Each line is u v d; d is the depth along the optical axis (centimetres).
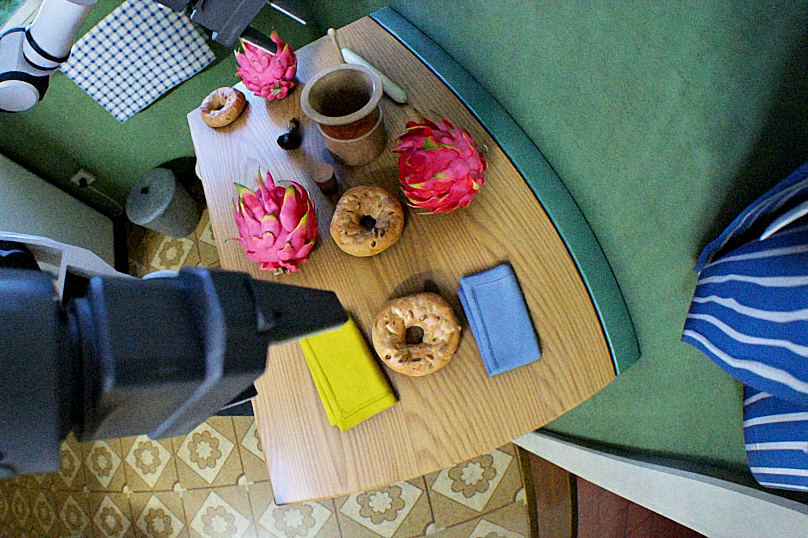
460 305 29.4
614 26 8.2
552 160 26.6
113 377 10.7
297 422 34.1
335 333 34.6
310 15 103.8
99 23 88.1
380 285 34.7
